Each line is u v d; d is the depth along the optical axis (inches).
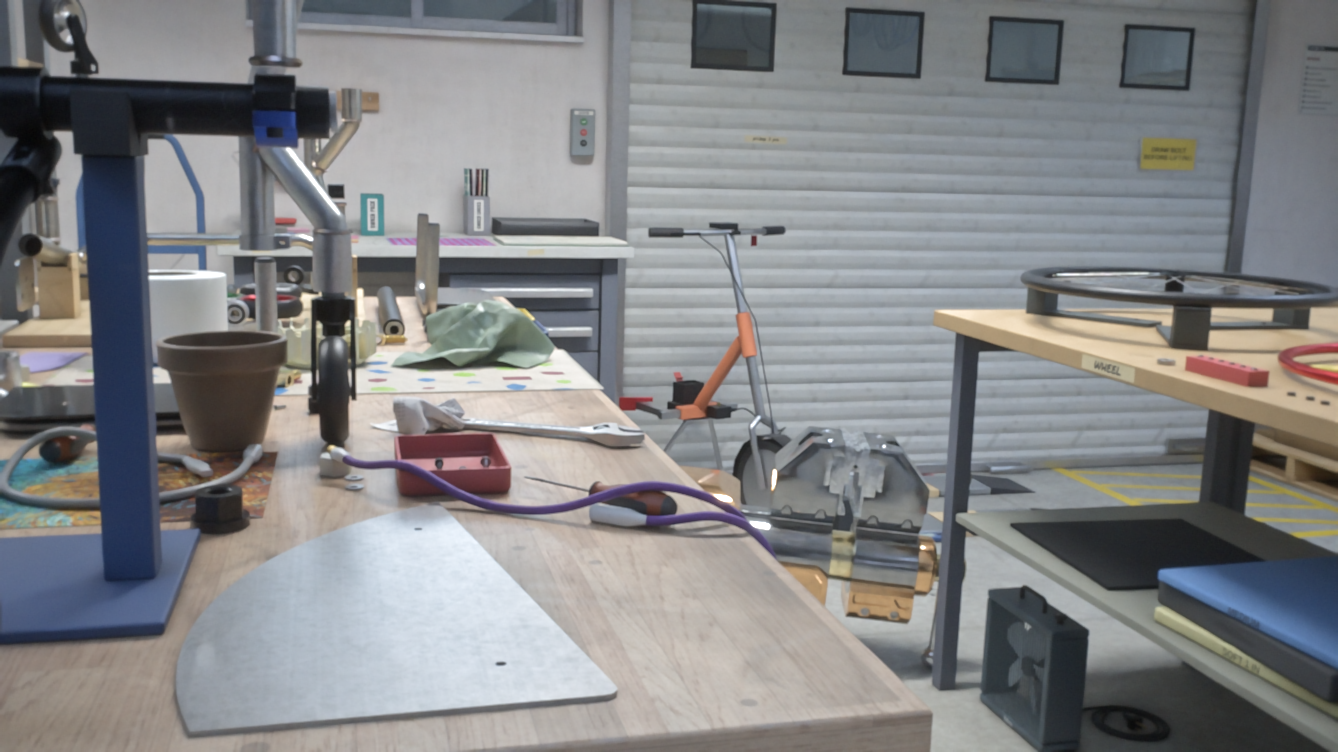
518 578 31.65
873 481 108.48
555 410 52.53
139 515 29.65
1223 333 95.64
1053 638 96.70
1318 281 201.81
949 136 180.12
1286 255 199.46
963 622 126.47
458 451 43.92
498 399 54.54
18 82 27.32
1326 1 193.07
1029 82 181.74
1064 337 90.98
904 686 25.74
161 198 157.46
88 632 26.97
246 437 43.92
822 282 178.71
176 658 26.17
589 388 57.45
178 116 28.32
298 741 22.65
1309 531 161.99
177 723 23.23
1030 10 179.84
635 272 171.86
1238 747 100.60
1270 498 177.91
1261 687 72.19
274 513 36.70
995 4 178.43
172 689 24.67
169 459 41.81
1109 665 116.51
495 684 25.03
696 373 176.14
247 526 35.28
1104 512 108.07
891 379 183.80
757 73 171.76
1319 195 198.97
